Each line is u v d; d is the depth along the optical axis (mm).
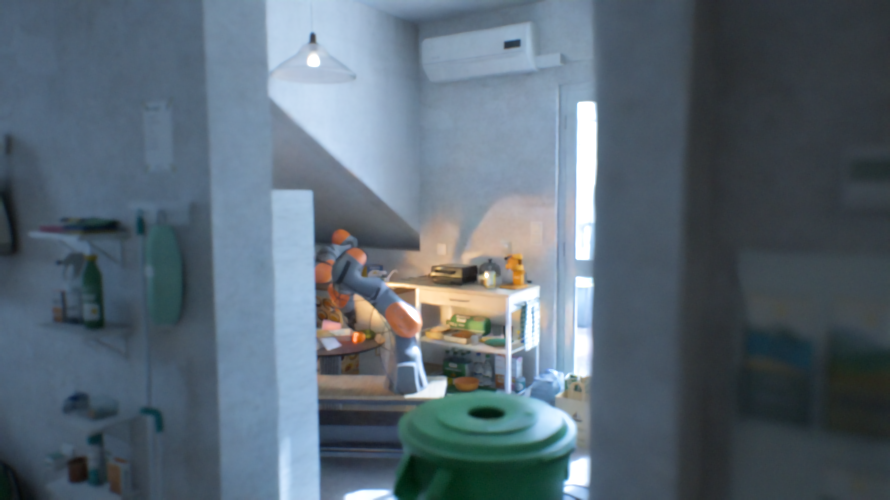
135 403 2178
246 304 1987
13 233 2592
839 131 988
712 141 1078
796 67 1013
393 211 4466
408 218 4586
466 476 1839
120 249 2149
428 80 4568
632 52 948
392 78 4361
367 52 4133
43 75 2356
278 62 3518
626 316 984
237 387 1973
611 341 1001
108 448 2302
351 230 5076
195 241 1921
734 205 1080
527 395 4106
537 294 4137
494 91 4279
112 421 2113
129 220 2111
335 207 4715
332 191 4450
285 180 4513
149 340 2039
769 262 1049
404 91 4480
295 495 2517
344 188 4340
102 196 2193
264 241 2036
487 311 4443
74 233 2036
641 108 947
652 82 935
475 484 1836
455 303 4024
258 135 1997
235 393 1967
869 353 969
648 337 968
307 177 4350
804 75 1008
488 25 4266
